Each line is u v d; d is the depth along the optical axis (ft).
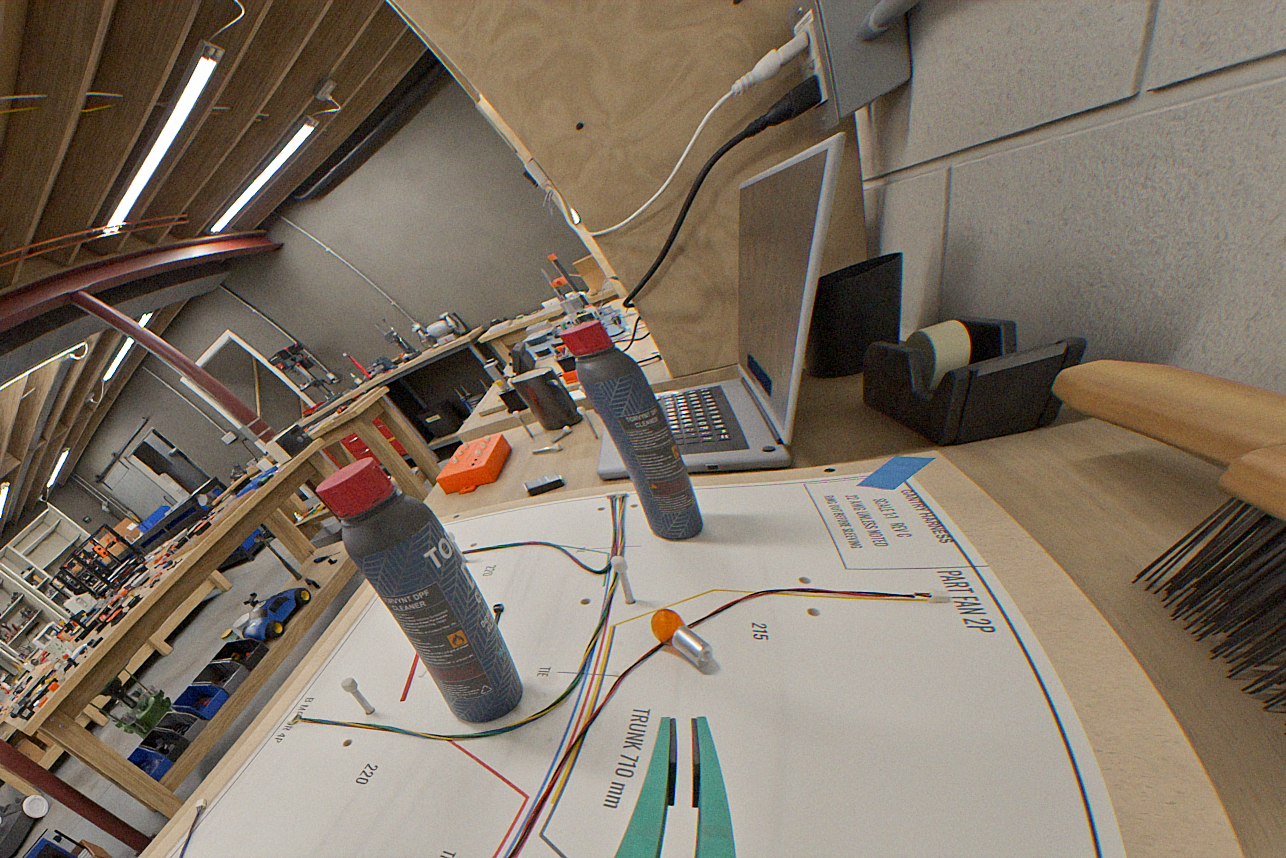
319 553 7.235
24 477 15.834
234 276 6.258
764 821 0.218
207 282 5.802
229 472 15.659
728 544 0.303
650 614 0.491
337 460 7.493
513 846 0.570
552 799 0.553
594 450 0.797
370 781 0.902
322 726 1.146
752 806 0.242
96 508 23.449
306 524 9.742
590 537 0.684
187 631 13.641
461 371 5.933
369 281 4.572
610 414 0.335
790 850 0.167
